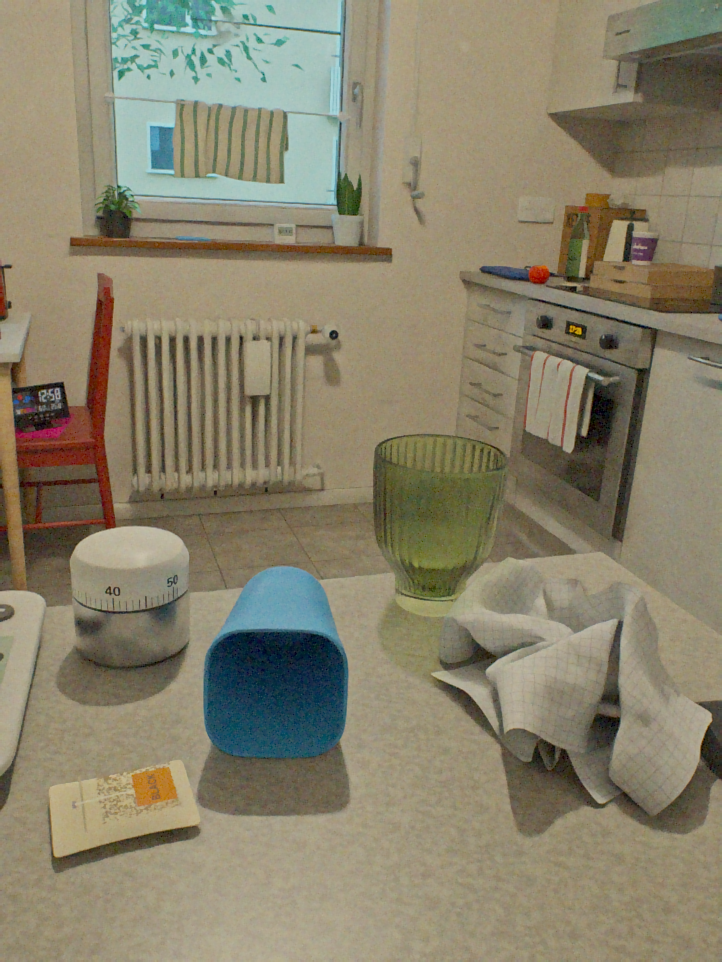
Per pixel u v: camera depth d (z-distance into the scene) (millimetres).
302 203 2943
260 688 422
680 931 296
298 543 2842
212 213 2828
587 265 2997
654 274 2387
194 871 310
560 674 368
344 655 364
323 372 3036
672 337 2050
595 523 2336
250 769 366
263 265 2843
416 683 438
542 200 3082
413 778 366
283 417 2914
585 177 3121
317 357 3011
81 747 375
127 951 276
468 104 2891
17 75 2437
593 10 2689
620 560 2304
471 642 457
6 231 2559
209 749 378
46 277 2637
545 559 601
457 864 320
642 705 360
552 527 2635
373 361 3085
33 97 2468
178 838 325
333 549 2809
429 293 3070
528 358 2636
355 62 2820
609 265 2566
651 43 2240
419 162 2867
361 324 3024
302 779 362
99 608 424
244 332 2782
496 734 400
